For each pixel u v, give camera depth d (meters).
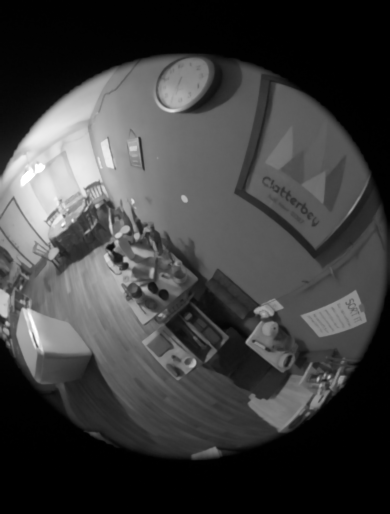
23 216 0.826
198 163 0.336
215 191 0.368
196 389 0.871
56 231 1.272
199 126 0.225
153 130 0.335
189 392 0.844
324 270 0.181
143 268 0.800
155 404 0.691
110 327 1.263
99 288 1.563
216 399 0.758
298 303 0.315
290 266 0.294
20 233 0.883
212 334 0.629
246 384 0.576
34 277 1.424
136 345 1.176
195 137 0.265
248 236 0.377
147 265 0.815
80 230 1.578
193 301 1.541
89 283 1.590
